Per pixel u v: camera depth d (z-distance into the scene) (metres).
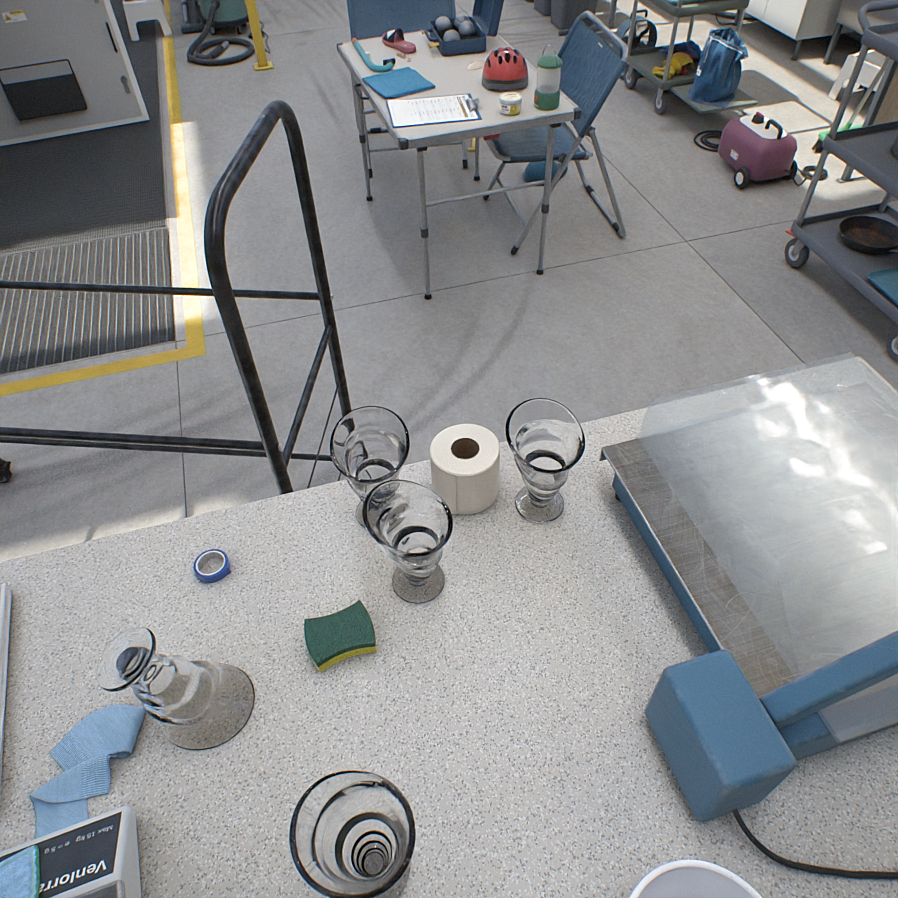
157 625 0.983
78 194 3.646
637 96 4.269
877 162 2.568
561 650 0.944
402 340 2.790
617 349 2.723
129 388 2.641
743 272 3.039
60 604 1.009
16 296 3.050
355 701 0.905
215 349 2.780
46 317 2.945
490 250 3.198
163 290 1.688
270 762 0.857
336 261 3.169
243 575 1.034
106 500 2.287
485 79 2.652
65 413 2.560
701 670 0.781
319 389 2.613
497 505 1.108
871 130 2.713
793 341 2.730
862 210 3.004
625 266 3.090
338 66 4.699
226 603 1.004
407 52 2.922
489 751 0.859
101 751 0.866
